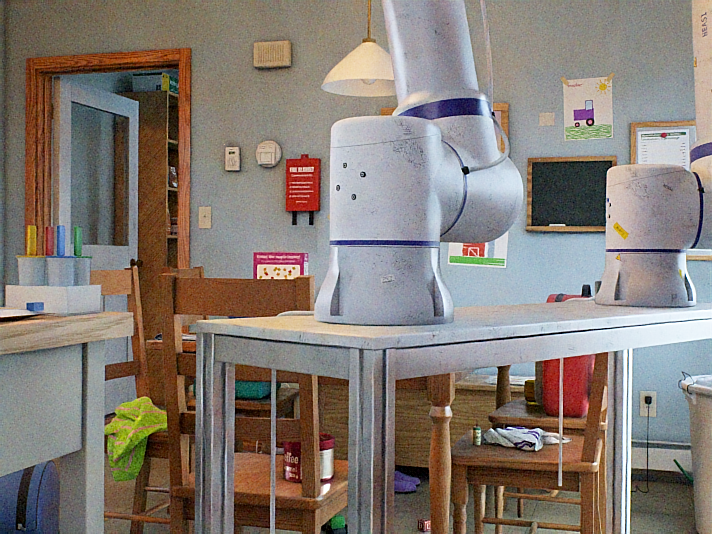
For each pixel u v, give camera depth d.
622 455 2.097
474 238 1.429
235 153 4.672
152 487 3.213
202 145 4.753
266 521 2.105
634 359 4.133
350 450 1.070
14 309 1.275
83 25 4.954
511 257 4.291
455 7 1.426
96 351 1.441
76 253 1.444
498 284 4.310
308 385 2.022
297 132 4.598
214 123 4.732
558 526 2.803
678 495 3.873
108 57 4.893
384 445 1.065
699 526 3.313
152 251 6.100
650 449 4.055
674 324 1.604
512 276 4.290
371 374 1.046
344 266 1.253
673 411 4.086
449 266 4.377
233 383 1.281
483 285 4.330
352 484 1.067
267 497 2.075
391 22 1.444
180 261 4.778
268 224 4.648
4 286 5.117
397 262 1.231
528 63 4.260
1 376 1.237
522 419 3.135
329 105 4.548
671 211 1.799
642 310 1.661
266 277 3.267
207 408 1.263
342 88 3.256
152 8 4.831
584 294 3.215
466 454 2.537
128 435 2.806
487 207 1.377
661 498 3.821
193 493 2.129
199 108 4.756
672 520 3.497
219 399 1.264
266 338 1.176
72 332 1.328
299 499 2.054
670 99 4.079
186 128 4.762
